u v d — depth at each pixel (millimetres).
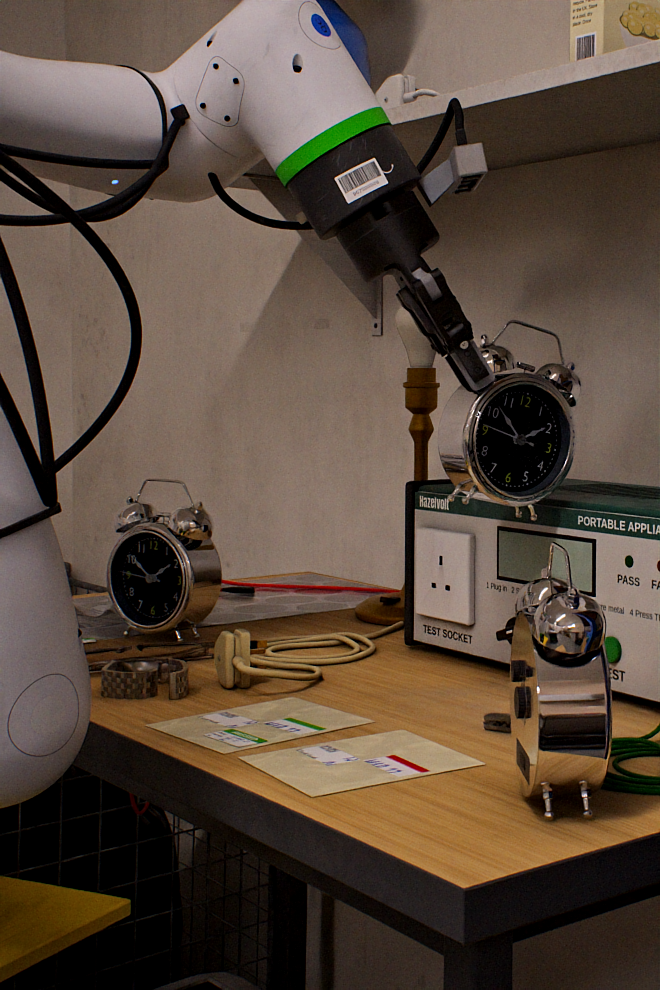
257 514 2121
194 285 2259
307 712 1145
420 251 1164
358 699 1193
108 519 2520
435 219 1766
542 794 880
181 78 1164
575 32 1258
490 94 1267
